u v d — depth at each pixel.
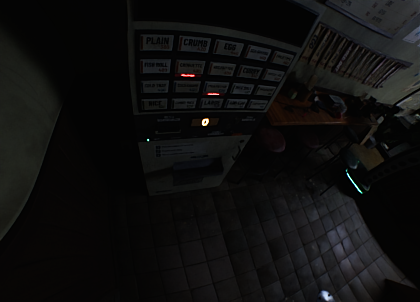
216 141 0.997
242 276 1.284
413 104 2.453
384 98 1.937
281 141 1.461
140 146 0.846
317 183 2.091
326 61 1.122
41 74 0.484
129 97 1.016
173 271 1.191
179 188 1.434
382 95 1.847
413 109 2.682
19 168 0.388
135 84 0.558
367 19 0.890
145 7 0.359
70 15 0.554
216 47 0.521
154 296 1.034
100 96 0.930
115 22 0.628
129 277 1.065
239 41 0.528
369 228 1.870
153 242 1.289
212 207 1.599
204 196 1.642
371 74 1.354
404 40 1.143
